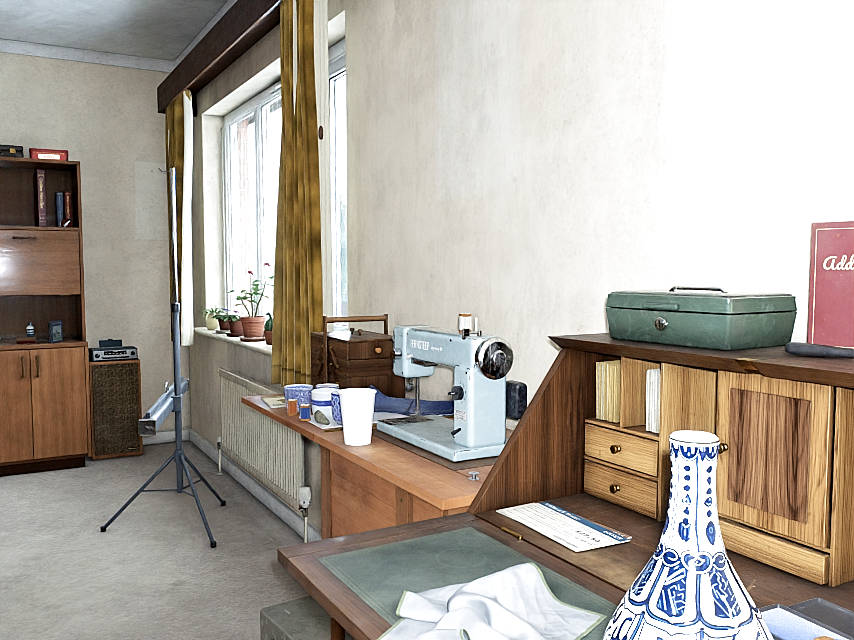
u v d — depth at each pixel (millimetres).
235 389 3970
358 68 2671
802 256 1237
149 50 4708
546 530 1184
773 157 1276
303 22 2591
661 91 1481
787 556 1026
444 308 2223
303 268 2689
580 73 1680
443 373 2241
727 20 1344
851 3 1152
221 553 3133
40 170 4341
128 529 3422
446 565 1056
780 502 1029
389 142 2487
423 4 2264
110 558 3080
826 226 1081
